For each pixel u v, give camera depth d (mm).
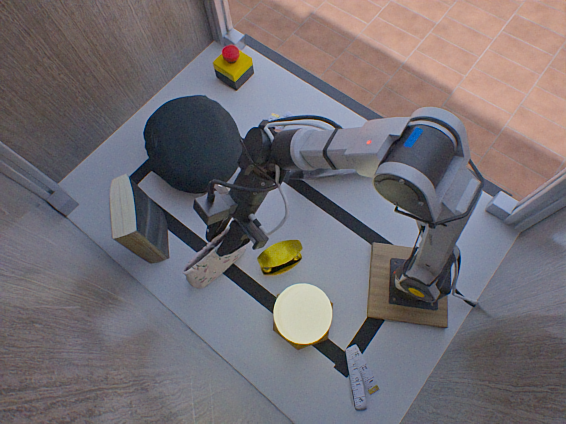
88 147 886
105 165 890
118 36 778
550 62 1898
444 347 722
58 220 703
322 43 1998
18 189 673
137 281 781
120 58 813
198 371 459
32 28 642
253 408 517
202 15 927
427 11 2046
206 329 750
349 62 1948
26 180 758
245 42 1009
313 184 852
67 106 780
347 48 1980
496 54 1928
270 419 541
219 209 597
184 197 853
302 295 637
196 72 976
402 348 724
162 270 796
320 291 660
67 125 806
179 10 863
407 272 607
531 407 374
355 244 800
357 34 2010
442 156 387
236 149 799
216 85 959
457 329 733
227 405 418
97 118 858
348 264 785
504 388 441
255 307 762
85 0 684
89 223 840
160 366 353
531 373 413
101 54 772
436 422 545
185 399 322
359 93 1878
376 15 2051
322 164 496
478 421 445
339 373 713
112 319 372
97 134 885
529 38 1955
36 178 774
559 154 1719
